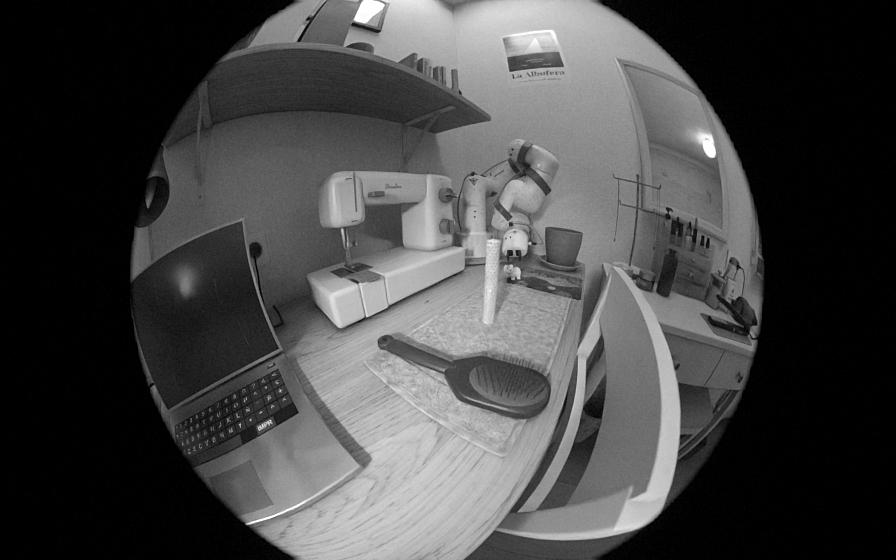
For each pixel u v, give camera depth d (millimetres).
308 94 228
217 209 206
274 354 207
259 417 110
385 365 235
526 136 635
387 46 341
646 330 95
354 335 298
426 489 96
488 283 294
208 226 194
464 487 98
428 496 90
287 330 292
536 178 478
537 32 299
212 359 116
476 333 298
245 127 182
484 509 76
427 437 147
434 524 63
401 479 104
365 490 87
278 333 279
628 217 497
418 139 549
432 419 167
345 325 299
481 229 658
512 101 593
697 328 162
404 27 316
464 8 329
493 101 640
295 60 99
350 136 435
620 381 112
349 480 92
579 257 676
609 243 579
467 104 423
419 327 317
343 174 278
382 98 352
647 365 75
